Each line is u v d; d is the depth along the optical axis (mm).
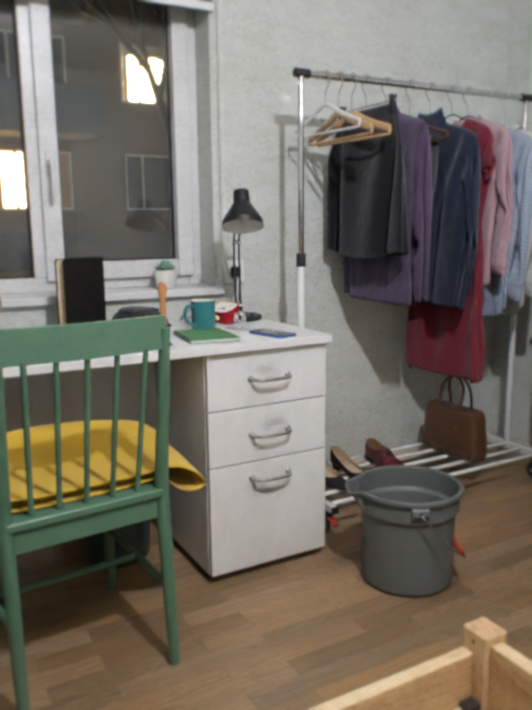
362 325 2981
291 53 2616
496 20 3075
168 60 2528
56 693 1639
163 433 1641
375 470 2235
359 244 2542
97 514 1603
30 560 2290
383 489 2256
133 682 1676
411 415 3201
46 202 2366
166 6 2494
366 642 1826
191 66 2559
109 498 1623
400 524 1988
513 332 2996
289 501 2203
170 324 2347
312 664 1737
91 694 1634
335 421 2993
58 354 1436
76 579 2165
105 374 2279
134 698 1619
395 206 2336
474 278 2607
